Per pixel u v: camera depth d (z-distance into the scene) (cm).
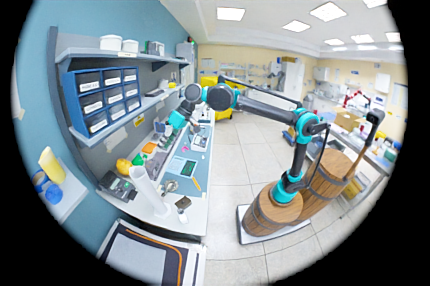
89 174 26.8
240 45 366.1
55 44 13.4
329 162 38.7
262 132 257.2
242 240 40.5
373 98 89.6
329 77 285.2
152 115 108.4
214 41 332.1
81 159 25.3
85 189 12.4
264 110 35.8
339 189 21.8
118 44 39.4
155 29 103.8
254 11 178.4
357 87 153.3
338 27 111.5
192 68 327.7
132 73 53.3
